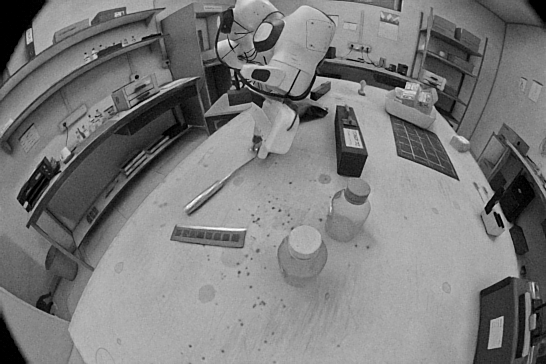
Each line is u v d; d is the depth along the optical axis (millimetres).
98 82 743
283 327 173
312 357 146
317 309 187
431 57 1422
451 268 197
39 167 309
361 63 1771
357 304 187
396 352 134
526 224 601
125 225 261
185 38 1133
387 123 527
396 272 210
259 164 368
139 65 1082
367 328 164
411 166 369
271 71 244
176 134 1724
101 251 908
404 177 342
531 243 473
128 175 1289
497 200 200
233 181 335
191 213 285
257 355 148
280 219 277
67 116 568
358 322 171
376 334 157
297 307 190
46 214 510
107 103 947
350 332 164
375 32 1559
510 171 939
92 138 684
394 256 227
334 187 322
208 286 204
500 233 200
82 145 652
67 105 521
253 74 240
